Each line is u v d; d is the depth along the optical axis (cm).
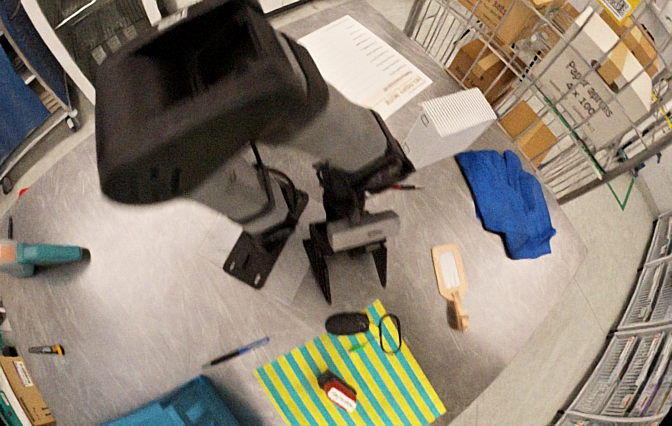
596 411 96.4
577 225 166.6
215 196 23.4
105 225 50.0
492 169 58.3
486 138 64.9
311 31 71.1
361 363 46.5
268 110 13.8
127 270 47.8
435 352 48.3
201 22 16.0
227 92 12.4
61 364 38.5
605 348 137.2
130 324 44.5
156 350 43.7
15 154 125.2
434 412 44.0
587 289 151.5
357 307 50.1
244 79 12.5
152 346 43.8
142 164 12.8
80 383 38.1
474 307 51.6
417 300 51.4
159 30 14.2
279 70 13.1
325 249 40.9
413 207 57.4
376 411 43.6
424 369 47.1
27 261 36.9
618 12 36.5
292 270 49.9
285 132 18.5
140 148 12.1
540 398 126.0
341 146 25.1
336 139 23.5
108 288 46.1
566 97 66.1
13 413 45.1
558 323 142.8
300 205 52.9
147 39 14.1
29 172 142.2
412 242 55.0
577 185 177.6
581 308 146.8
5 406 41.2
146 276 48.0
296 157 58.6
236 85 12.4
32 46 99.6
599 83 54.9
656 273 130.7
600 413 94.0
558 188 174.5
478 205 58.2
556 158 139.3
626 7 33.7
